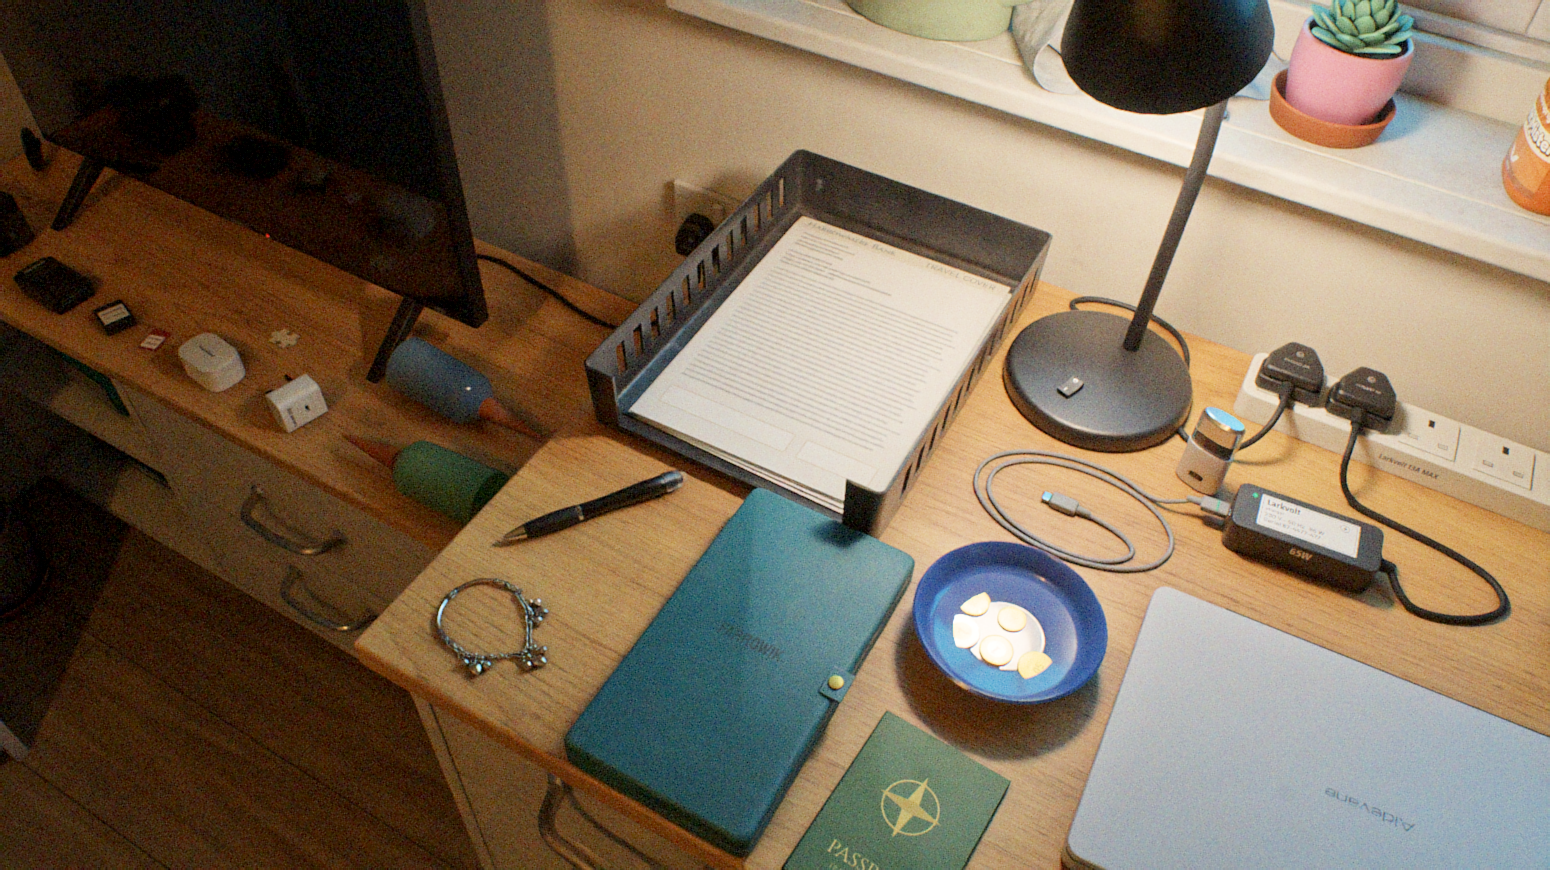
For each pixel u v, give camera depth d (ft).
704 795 2.184
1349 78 2.733
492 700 2.403
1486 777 2.270
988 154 3.348
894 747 2.341
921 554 2.701
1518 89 2.937
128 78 4.155
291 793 4.772
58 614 5.333
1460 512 2.839
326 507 4.061
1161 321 3.278
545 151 4.305
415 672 2.443
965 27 3.126
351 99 3.572
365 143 3.685
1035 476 2.879
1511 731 2.343
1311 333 3.196
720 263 3.273
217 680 5.125
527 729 2.360
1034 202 3.376
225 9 3.596
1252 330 3.285
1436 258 2.880
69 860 4.543
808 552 2.588
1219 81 2.091
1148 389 3.012
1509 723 2.355
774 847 2.205
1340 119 2.826
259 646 5.253
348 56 3.443
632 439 2.924
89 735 4.918
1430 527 2.803
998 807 2.274
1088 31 2.132
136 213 4.788
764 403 2.982
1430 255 2.883
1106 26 2.092
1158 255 2.889
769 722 2.294
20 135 5.165
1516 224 2.673
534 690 2.422
